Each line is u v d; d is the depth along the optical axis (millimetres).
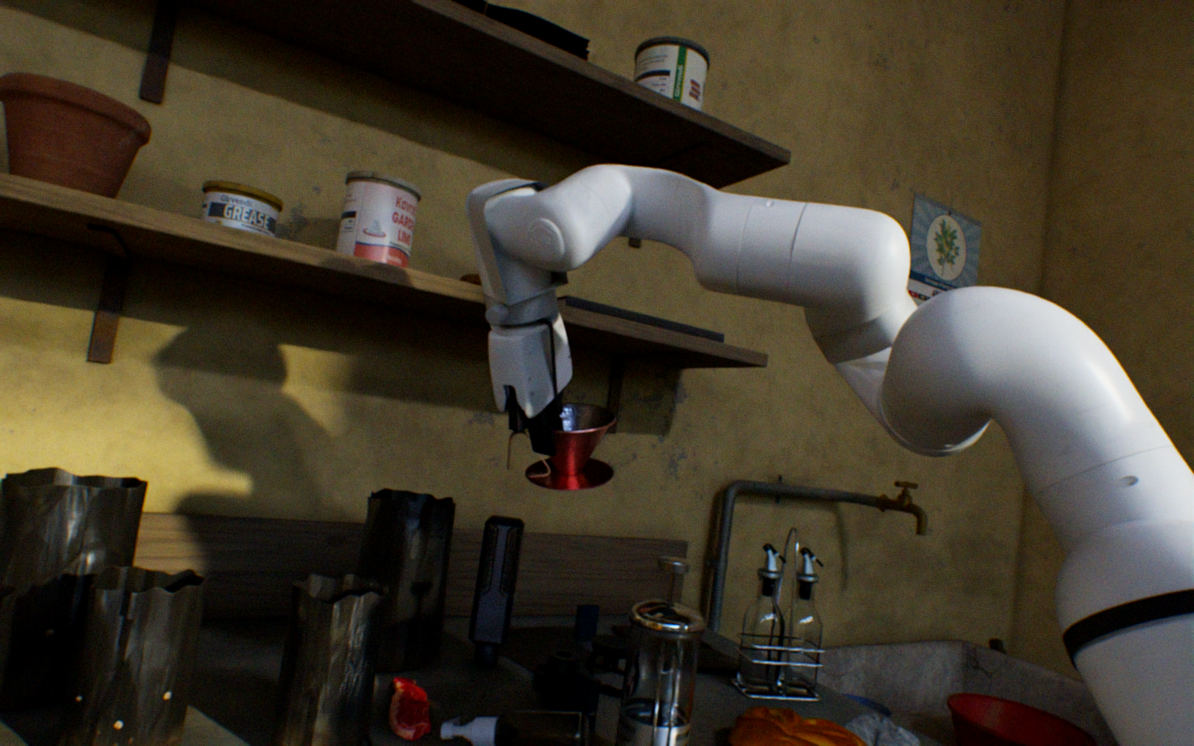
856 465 1652
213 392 977
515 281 684
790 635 957
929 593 1794
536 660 964
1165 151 1849
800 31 1565
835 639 1615
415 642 864
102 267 913
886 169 1713
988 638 1926
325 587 696
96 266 910
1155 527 355
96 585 596
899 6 1741
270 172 1015
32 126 737
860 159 1664
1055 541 1926
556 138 1237
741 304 1472
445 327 1148
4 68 865
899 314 560
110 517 684
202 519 944
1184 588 332
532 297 696
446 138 1149
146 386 937
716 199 576
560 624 1165
